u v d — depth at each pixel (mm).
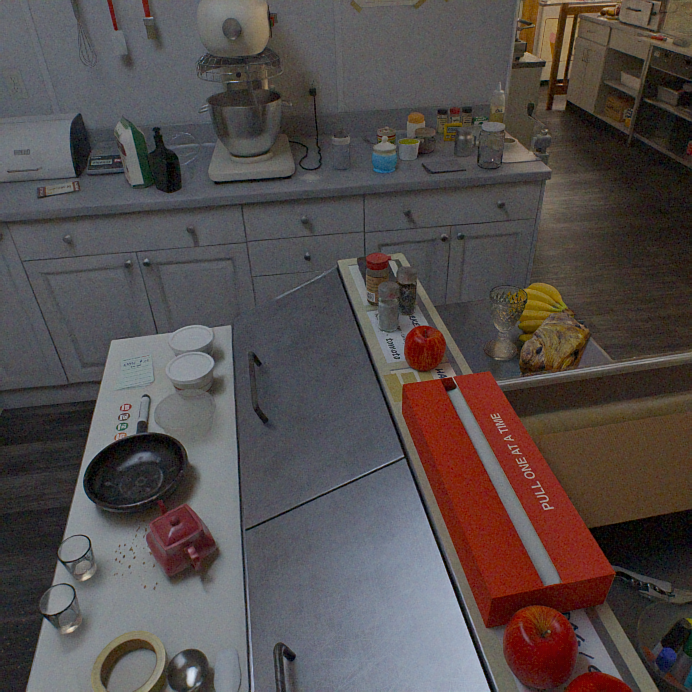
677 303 3147
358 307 1257
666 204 4203
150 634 833
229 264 2336
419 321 1207
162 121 2570
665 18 4628
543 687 610
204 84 2507
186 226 2217
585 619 688
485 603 671
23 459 2364
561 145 5339
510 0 2470
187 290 2371
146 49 2405
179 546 905
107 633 861
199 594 906
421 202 2280
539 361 1243
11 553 2008
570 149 5242
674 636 766
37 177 2324
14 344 2413
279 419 1115
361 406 1047
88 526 1016
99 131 2540
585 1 6705
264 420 1120
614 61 5455
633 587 949
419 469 882
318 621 784
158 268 2310
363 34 2473
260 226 2254
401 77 2590
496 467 822
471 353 1470
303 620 795
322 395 1113
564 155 5117
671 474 979
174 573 913
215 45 1904
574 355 1276
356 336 1201
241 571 936
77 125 2386
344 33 2462
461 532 729
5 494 2220
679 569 972
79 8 2296
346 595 795
